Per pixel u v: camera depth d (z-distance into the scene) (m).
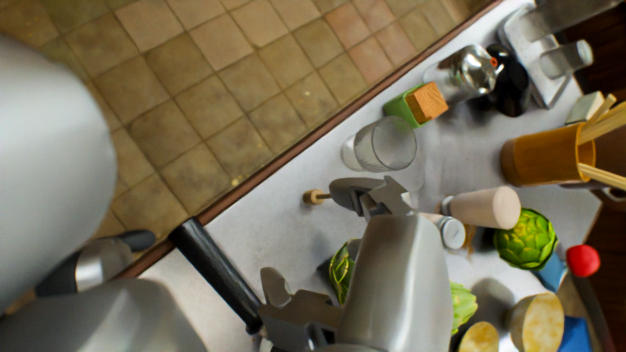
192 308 0.368
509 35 0.663
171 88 1.274
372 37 1.703
